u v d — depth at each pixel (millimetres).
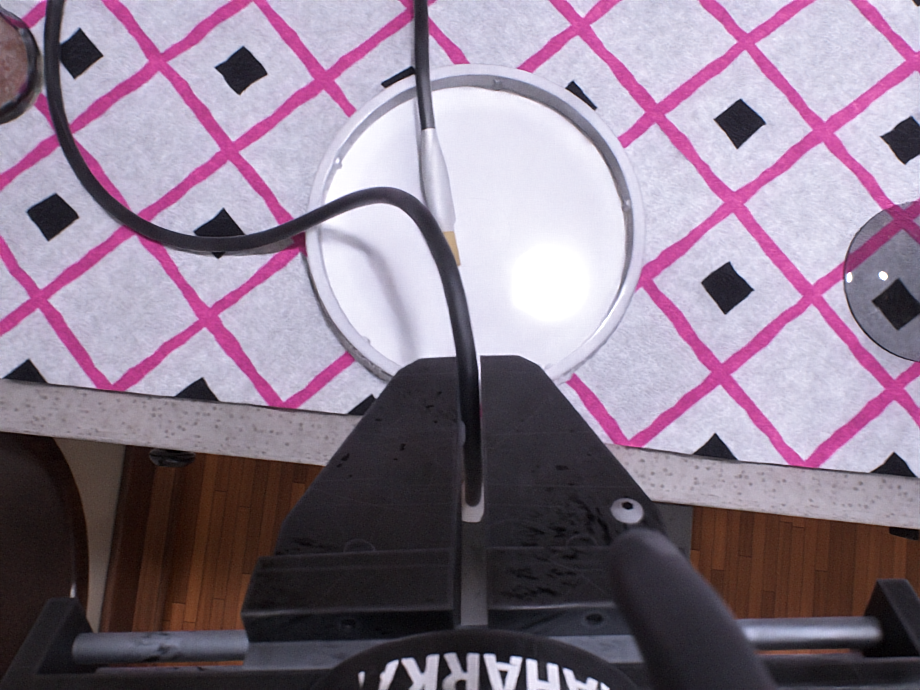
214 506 1160
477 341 259
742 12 275
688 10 275
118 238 265
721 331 263
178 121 269
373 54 272
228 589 1147
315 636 122
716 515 1163
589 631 121
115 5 274
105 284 263
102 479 1021
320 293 252
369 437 166
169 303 263
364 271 262
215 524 1157
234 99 270
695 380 261
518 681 97
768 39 274
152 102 270
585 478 152
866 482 262
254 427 263
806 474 262
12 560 925
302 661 120
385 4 274
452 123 267
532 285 262
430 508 146
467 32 273
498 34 273
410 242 263
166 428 262
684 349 262
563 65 272
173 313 263
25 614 933
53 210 266
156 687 115
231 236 265
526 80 260
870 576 1155
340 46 273
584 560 126
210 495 1161
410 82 260
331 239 263
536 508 145
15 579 930
